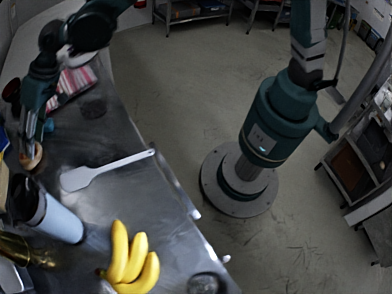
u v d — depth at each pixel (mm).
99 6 327
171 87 1915
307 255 1303
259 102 858
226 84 2017
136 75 1953
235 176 1381
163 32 2389
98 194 516
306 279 1206
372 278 1146
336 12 3309
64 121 609
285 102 754
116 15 366
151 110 1763
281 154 959
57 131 588
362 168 1556
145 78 1943
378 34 3432
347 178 1478
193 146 1643
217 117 1804
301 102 717
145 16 2343
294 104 735
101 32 355
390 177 954
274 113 806
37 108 393
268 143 918
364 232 1406
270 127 851
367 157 1162
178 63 2097
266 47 2494
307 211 1479
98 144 585
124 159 566
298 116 780
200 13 2382
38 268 374
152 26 2454
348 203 1394
